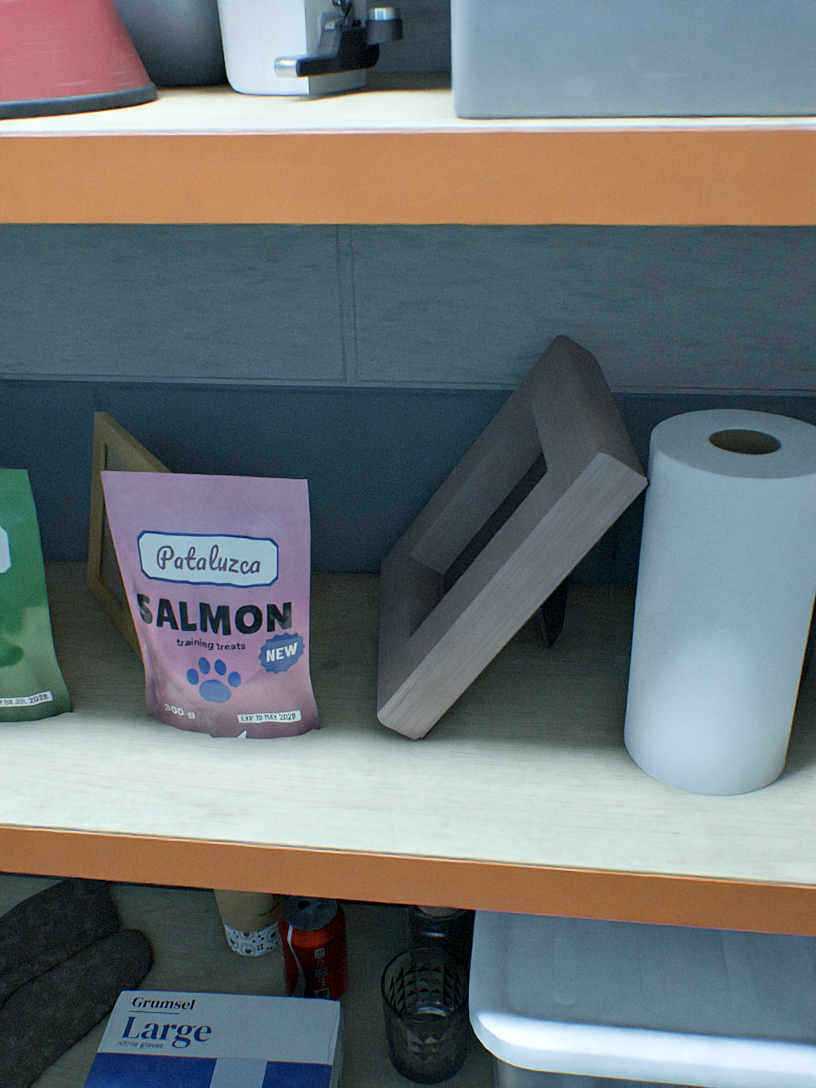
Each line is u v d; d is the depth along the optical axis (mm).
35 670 767
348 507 954
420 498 941
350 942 1128
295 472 945
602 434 661
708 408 870
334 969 1032
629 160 453
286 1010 977
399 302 861
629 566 947
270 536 693
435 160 463
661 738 698
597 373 777
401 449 921
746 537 609
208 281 873
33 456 970
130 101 564
